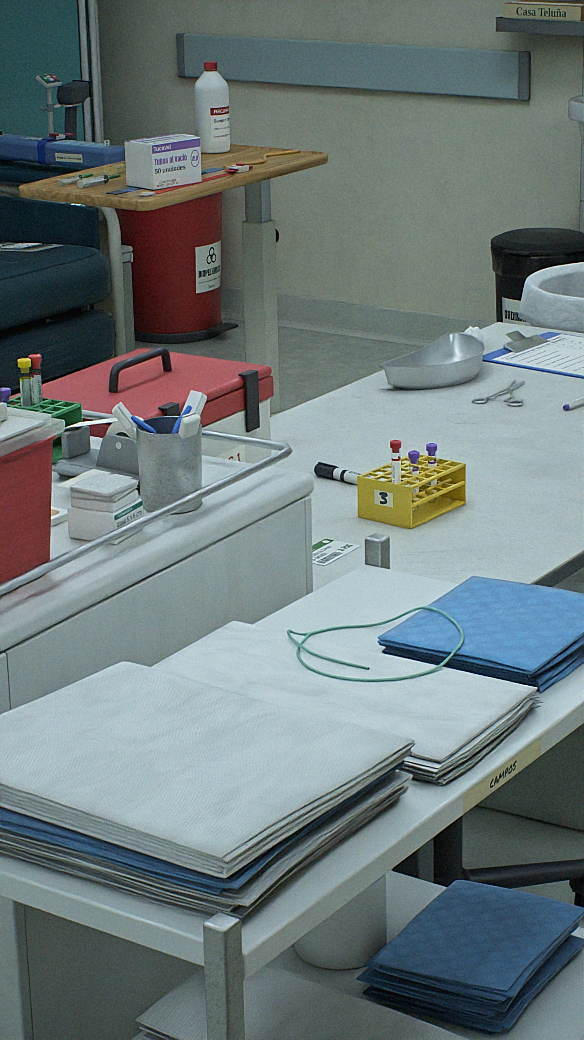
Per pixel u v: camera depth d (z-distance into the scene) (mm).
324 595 2279
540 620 2118
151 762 1747
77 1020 2180
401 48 6520
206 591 2258
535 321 3977
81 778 1718
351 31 6634
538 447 3148
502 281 6193
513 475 3023
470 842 3584
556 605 2157
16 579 2002
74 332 5689
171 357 2918
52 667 2050
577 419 3282
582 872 3287
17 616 2008
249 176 5143
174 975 2324
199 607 2251
